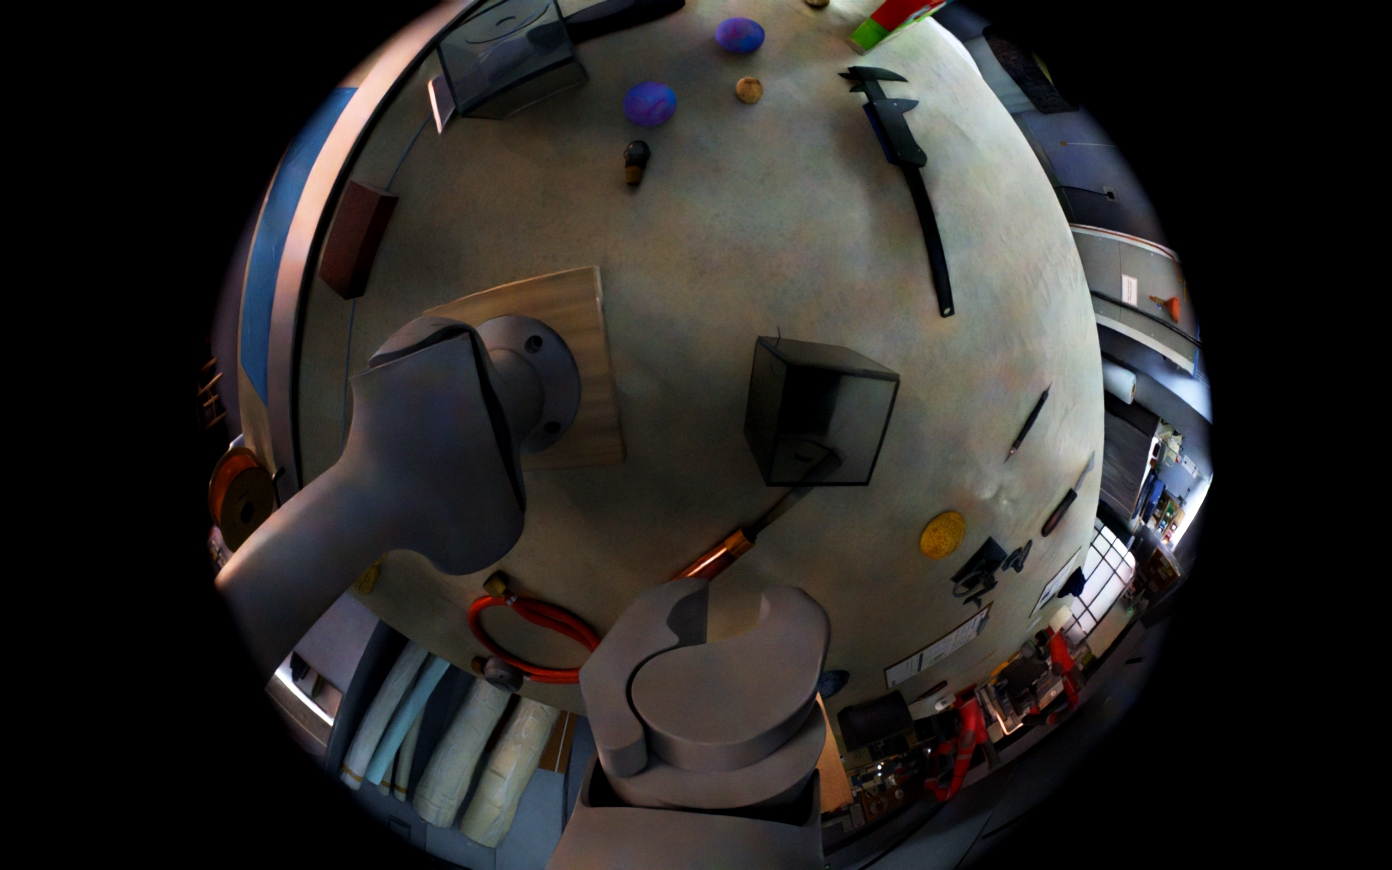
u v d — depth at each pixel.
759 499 0.311
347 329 0.189
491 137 0.147
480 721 1.300
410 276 0.186
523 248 0.196
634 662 0.081
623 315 0.228
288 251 0.104
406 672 1.075
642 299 0.224
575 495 0.292
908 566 0.393
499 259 0.196
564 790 1.430
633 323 0.231
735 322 0.237
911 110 0.150
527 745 1.372
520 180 0.171
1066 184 0.573
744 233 0.208
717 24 0.114
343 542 0.069
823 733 0.062
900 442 0.298
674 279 0.220
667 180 0.186
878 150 0.175
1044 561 0.529
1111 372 0.809
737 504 0.311
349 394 0.218
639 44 0.122
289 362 0.162
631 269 0.214
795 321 0.240
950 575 0.430
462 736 1.139
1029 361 0.268
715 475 0.294
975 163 0.168
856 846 1.344
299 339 0.169
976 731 0.874
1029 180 0.163
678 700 0.066
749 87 0.140
